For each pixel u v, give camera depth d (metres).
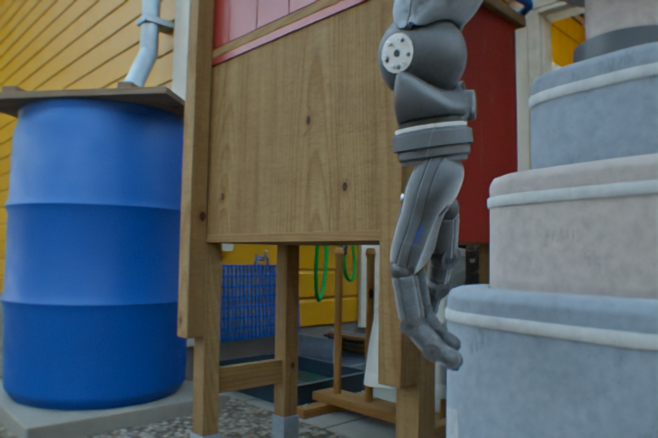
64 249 1.525
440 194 0.433
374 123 0.949
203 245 1.300
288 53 1.130
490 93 1.027
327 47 1.045
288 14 1.133
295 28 1.112
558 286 0.520
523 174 0.564
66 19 3.364
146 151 1.629
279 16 1.152
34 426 1.371
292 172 1.098
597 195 0.490
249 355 2.336
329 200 1.018
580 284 0.502
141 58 2.160
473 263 1.341
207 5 1.330
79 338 1.515
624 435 0.423
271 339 2.419
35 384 1.512
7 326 1.586
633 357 0.422
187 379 2.132
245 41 1.237
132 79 2.059
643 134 0.499
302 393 1.817
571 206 0.513
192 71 1.311
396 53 0.435
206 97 1.320
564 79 0.568
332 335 2.518
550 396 0.478
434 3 0.413
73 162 1.542
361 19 0.985
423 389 0.854
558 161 0.571
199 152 1.302
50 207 1.530
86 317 1.522
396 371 0.822
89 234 1.537
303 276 2.544
